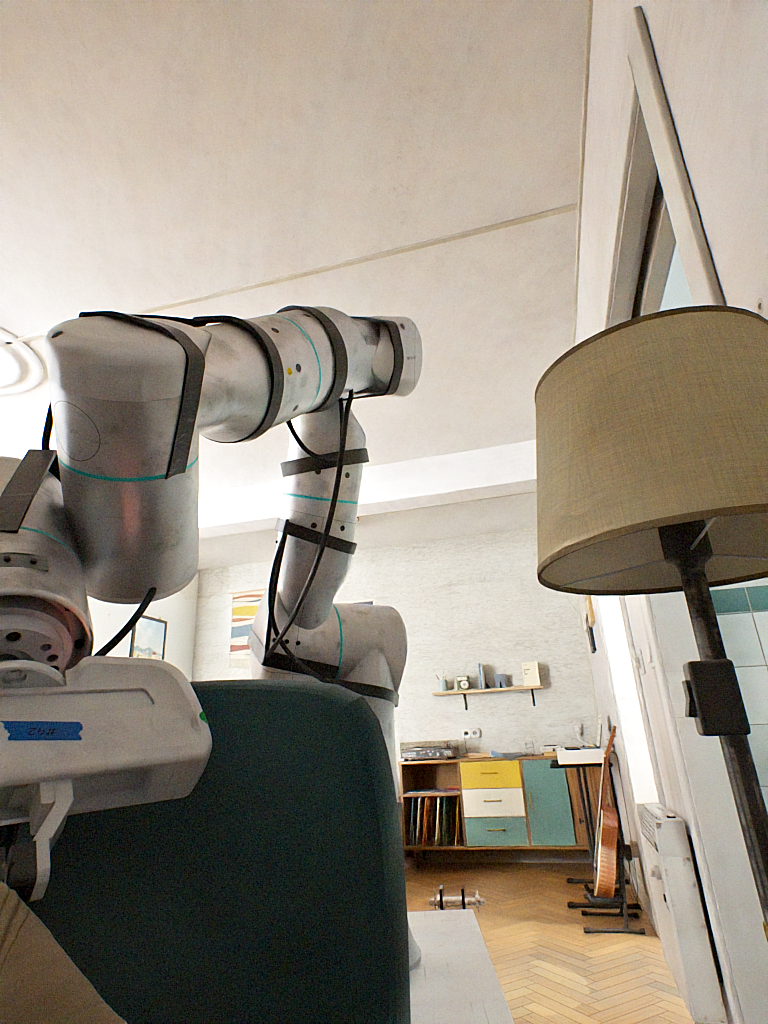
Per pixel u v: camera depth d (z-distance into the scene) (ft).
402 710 17.159
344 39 5.268
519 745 16.075
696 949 5.134
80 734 1.051
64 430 1.379
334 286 8.033
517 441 12.577
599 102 5.135
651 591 2.230
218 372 1.541
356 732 1.297
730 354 1.630
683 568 1.800
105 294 7.991
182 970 1.241
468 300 8.421
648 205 4.917
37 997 0.794
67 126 5.881
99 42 5.221
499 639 17.109
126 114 5.790
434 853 15.720
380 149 6.228
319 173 6.450
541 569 1.818
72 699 1.121
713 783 5.239
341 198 6.753
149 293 8.005
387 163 6.379
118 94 5.619
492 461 12.598
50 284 7.789
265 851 1.252
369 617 2.730
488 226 7.198
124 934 1.291
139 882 1.307
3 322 8.426
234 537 17.473
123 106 5.720
